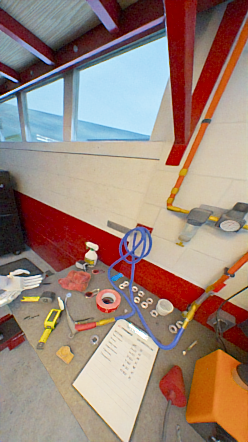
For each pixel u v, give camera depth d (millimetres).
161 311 710
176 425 403
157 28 451
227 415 333
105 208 921
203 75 425
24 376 929
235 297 582
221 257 565
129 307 745
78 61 644
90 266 1001
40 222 1673
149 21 437
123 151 709
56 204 1299
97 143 791
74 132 901
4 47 711
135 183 726
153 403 437
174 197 552
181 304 762
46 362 489
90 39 564
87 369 485
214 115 444
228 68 340
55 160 1086
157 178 619
